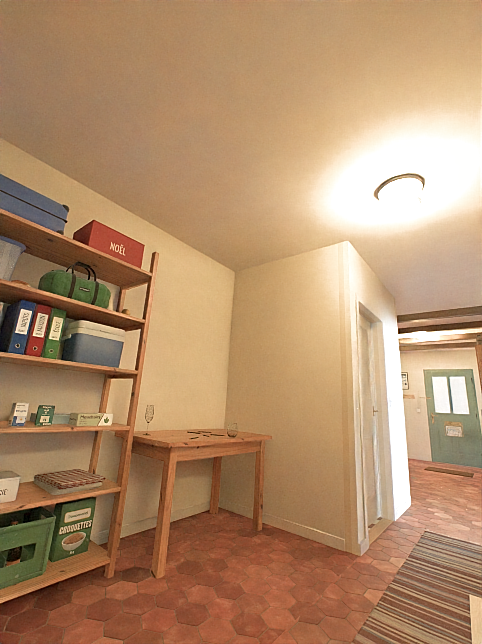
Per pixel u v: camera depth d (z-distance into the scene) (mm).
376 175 2095
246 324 3462
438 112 1633
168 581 1778
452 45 1335
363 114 1671
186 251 3174
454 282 3676
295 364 2951
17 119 1842
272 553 2197
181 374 2933
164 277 2907
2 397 1836
